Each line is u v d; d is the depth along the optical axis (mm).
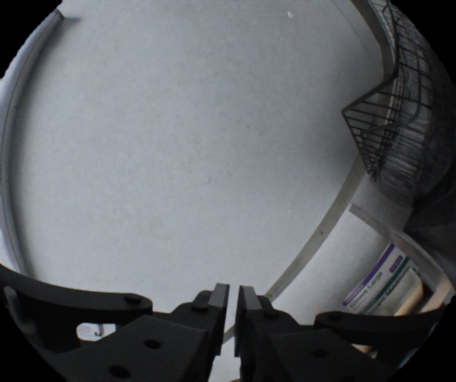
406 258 266
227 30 210
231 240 440
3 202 104
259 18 213
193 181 318
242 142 326
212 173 328
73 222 236
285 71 290
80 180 218
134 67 186
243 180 368
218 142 304
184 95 241
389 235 402
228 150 321
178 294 460
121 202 270
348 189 553
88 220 251
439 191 107
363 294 331
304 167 436
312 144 412
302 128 375
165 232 341
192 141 283
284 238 548
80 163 208
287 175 421
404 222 369
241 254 488
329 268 542
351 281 465
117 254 309
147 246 336
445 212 65
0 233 89
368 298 315
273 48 256
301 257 636
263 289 680
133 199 279
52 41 80
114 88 188
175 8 157
